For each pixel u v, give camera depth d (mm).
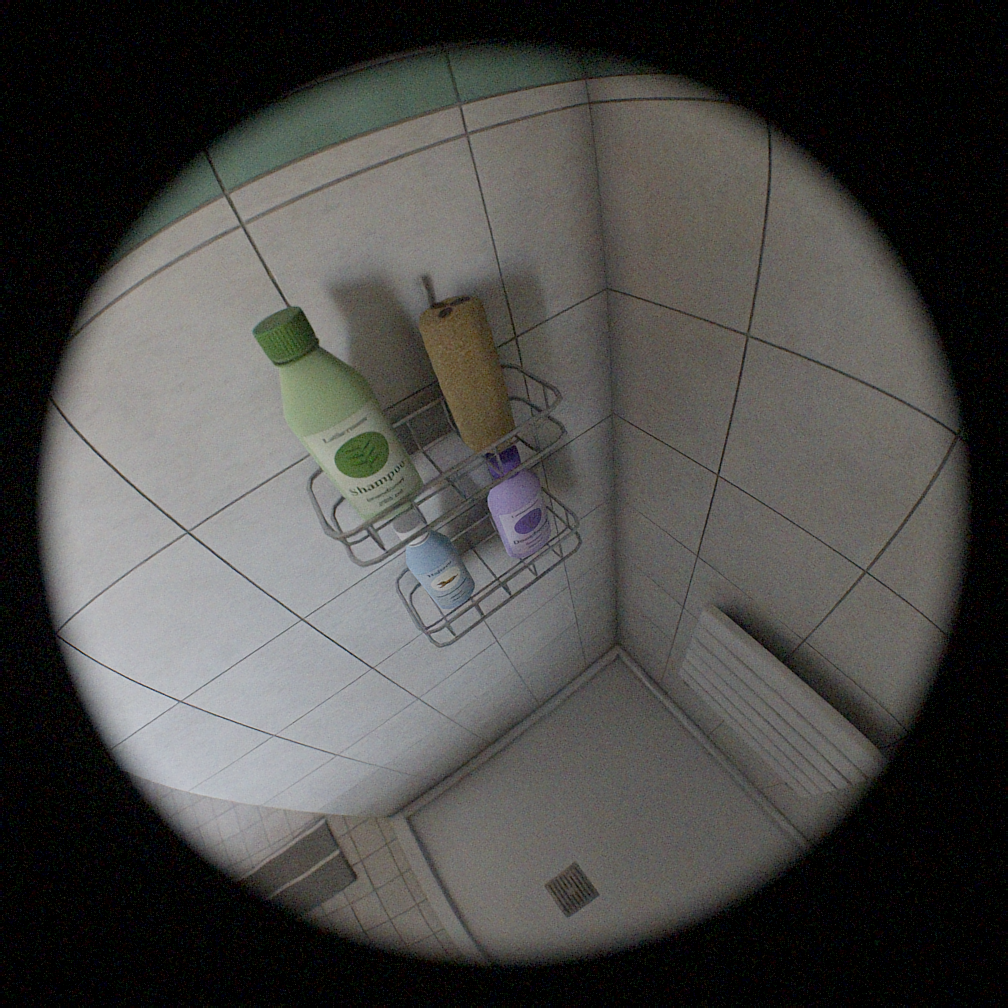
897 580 358
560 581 868
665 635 981
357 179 288
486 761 1258
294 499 417
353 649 611
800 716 546
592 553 877
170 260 249
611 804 1105
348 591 536
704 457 519
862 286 254
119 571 346
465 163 322
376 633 620
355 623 580
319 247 302
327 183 279
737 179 284
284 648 528
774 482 441
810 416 358
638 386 549
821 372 324
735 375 406
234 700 528
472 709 1006
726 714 777
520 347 468
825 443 359
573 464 655
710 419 473
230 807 1333
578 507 739
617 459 706
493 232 373
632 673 1334
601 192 404
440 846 1121
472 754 1225
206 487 357
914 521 314
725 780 1071
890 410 288
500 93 299
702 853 967
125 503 320
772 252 300
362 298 344
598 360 552
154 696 445
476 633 793
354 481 353
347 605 550
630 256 428
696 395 470
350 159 276
